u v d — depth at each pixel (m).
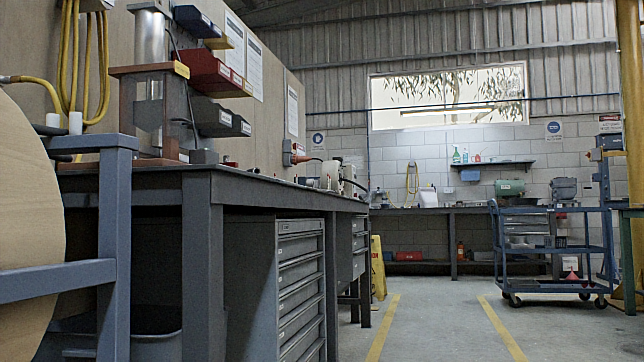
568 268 5.764
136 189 1.009
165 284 1.542
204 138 2.521
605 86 6.234
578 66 6.299
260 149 3.382
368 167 6.790
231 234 1.505
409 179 6.690
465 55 6.647
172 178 0.993
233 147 2.908
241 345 1.473
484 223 6.434
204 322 0.943
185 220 0.967
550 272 6.217
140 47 1.157
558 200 4.138
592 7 6.335
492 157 6.334
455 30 6.692
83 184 1.038
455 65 6.667
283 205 1.422
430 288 5.173
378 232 6.731
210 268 0.950
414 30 6.817
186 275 0.958
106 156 0.842
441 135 6.637
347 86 6.979
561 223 6.229
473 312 3.842
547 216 5.603
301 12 7.042
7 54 1.347
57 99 1.157
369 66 6.929
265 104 3.522
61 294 1.513
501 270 6.347
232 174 1.057
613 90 6.210
